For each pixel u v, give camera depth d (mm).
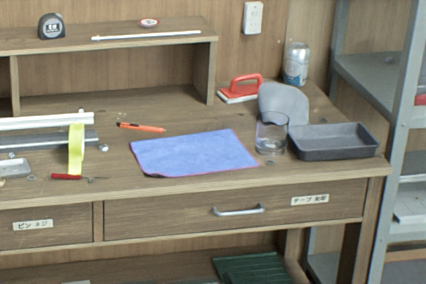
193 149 2209
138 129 2317
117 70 2529
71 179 2095
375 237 2385
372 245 2408
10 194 2040
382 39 2593
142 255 2866
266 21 2515
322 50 2584
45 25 2303
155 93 2522
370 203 2189
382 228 2367
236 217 2154
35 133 2315
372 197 2180
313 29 2547
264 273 2727
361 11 2539
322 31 2554
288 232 2776
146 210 2109
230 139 2250
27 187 2066
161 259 2830
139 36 2323
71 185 2070
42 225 2090
